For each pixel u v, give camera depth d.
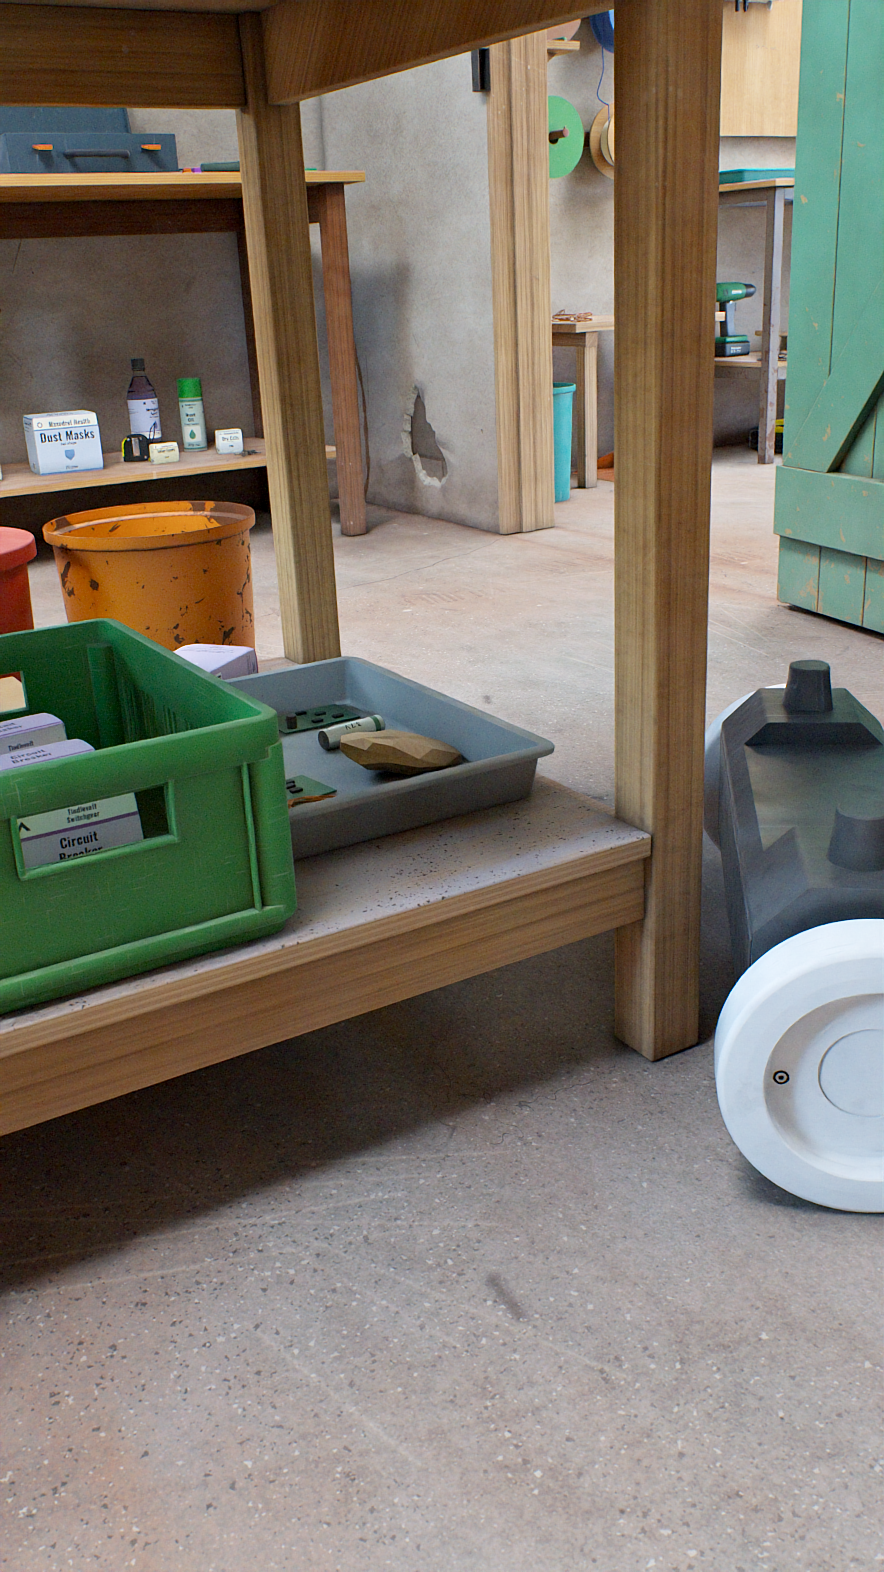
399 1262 0.886
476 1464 0.734
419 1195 0.949
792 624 2.360
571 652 2.257
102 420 3.514
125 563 1.534
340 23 1.171
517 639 2.353
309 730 1.279
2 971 0.799
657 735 0.992
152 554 1.532
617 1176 0.959
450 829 1.045
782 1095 0.901
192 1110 1.060
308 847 1.000
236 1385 0.794
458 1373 0.795
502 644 2.327
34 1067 0.819
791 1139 0.905
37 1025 0.801
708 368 0.920
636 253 0.893
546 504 3.307
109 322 3.453
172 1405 0.782
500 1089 1.067
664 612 0.961
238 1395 0.787
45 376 3.411
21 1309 0.862
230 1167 0.990
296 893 0.949
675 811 1.023
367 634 2.435
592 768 1.732
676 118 0.851
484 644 2.332
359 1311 0.846
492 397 3.185
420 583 2.811
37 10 1.209
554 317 3.878
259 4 1.258
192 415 3.428
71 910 0.810
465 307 3.198
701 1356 0.798
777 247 3.950
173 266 3.495
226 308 3.598
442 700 1.207
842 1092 0.896
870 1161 0.908
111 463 3.310
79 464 3.177
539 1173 0.966
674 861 1.038
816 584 2.348
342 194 3.089
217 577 1.581
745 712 1.290
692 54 0.844
